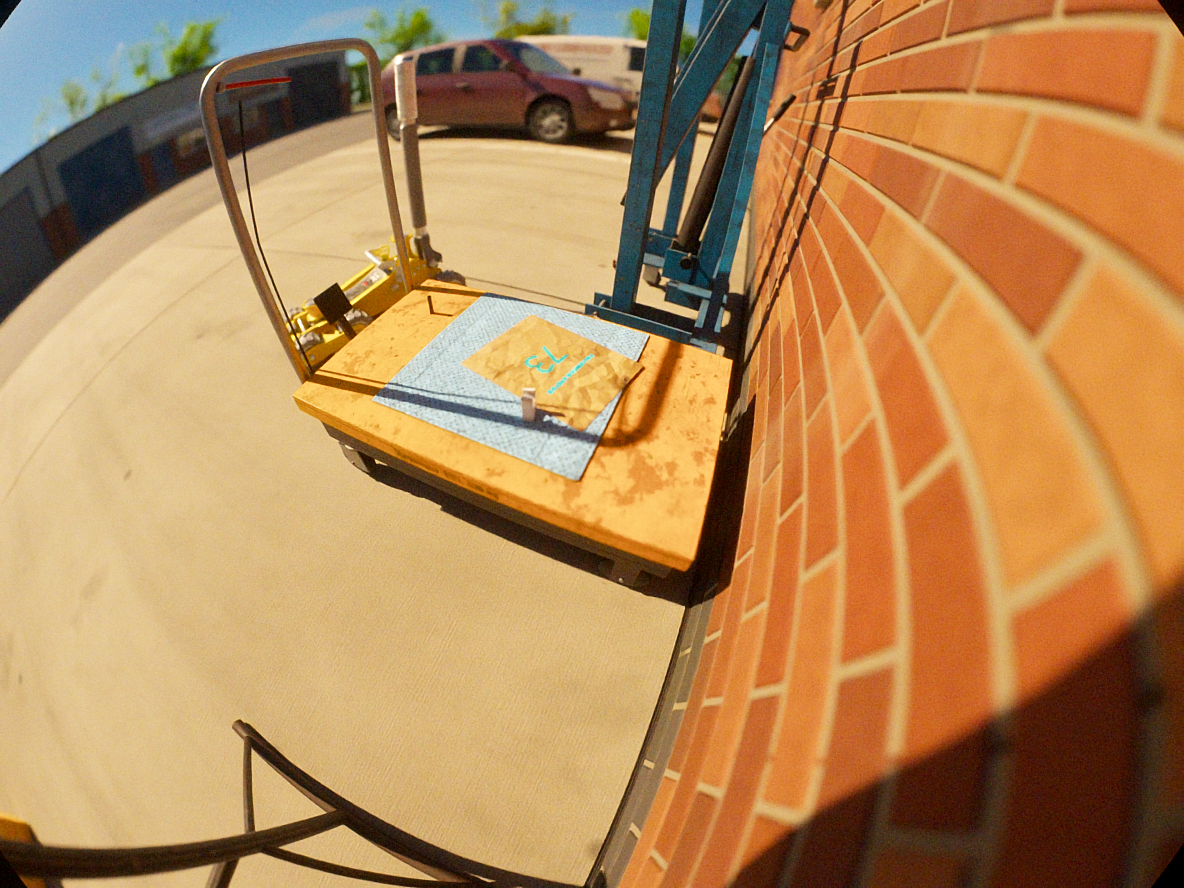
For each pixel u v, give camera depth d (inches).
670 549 21.08
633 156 29.12
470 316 33.23
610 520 21.97
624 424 26.67
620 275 38.71
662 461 24.94
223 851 5.40
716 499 37.42
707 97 31.91
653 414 27.51
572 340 31.84
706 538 34.70
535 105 139.70
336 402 25.80
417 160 40.29
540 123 145.86
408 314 33.32
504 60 126.86
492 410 26.28
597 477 23.76
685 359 31.92
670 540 21.43
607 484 23.50
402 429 24.77
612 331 33.22
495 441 24.63
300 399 25.74
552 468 23.70
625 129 155.41
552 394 27.63
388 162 26.19
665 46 20.79
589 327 33.32
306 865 8.63
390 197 28.61
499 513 28.26
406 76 30.86
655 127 26.52
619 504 22.68
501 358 29.72
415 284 51.37
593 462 24.44
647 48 21.33
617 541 22.17
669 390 29.27
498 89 136.43
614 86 140.97
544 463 23.89
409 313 33.43
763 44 24.58
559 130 146.54
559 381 28.54
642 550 21.93
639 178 30.52
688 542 21.42
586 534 22.90
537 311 34.35
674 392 29.18
